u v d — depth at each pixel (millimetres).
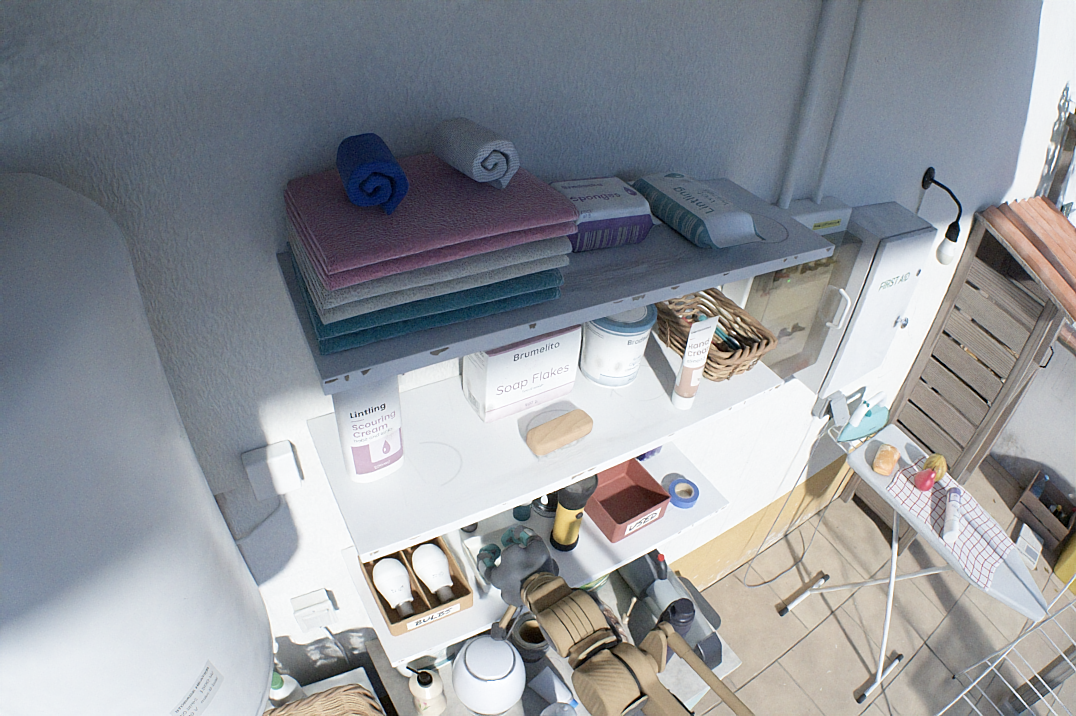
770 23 811
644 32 718
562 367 852
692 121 856
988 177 1729
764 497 2063
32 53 344
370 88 588
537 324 582
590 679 634
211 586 444
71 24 356
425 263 499
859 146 1135
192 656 400
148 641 342
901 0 932
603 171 828
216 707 438
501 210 541
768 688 2000
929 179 1391
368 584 921
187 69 463
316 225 492
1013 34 1294
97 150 449
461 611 933
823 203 1119
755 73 861
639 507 1141
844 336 1286
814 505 2615
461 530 1064
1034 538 2540
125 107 444
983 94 1366
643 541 1082
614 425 855
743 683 2022
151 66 437
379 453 706
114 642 306
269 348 705
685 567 2038
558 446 784
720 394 930
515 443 809
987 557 1485
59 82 382
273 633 1038
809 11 834
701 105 846
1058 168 2340
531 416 853
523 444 810
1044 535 2529
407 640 877
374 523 681
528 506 1070
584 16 663
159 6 405
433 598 942
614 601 1383
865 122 1098
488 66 645
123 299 329
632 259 695
